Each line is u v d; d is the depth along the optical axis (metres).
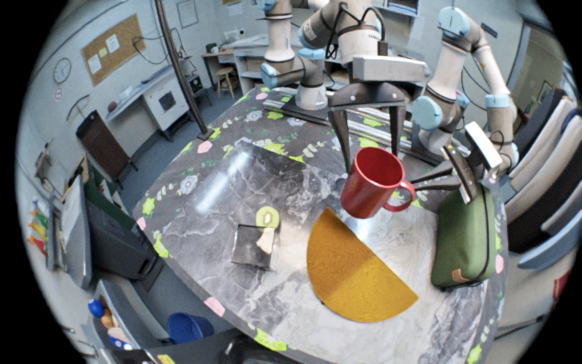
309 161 0.527
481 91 1.137
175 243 0.369
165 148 1.987
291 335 0.252
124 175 1.723
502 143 0.177
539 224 0.243
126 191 1.553
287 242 0.381
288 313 0.283
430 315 0.237
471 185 0.204
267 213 0.390
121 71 1.201
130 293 0.699
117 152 1.487
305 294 0.308
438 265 0.281
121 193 1.532
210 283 0.316
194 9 1.672
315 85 0.572
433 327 0.214
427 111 0.351
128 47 1.114
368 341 0.230
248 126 0.645
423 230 0.372
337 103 0.213
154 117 1.739
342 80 1.822
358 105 0.227
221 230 0.399
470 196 0.201
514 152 0.173
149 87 1.446
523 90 1.320
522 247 0.387
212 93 2.841
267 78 0.487
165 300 0.890
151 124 1.992
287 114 0.677
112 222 0.798
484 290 0.222
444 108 0.320
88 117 0.924
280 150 0.560
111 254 0.632
